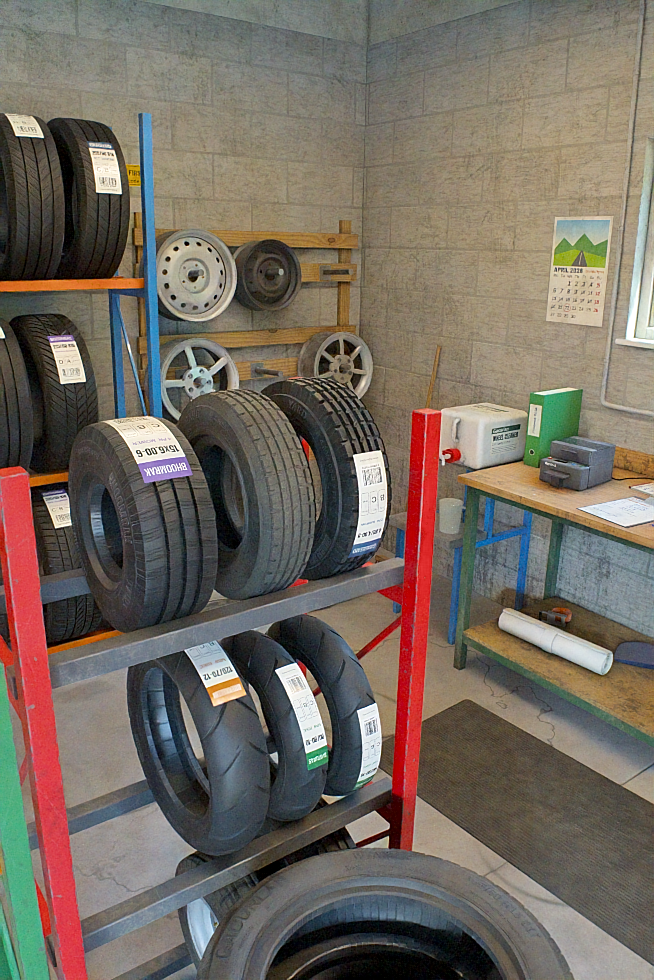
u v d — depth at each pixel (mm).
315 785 1481
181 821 1530
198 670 1377
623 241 3125
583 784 2643
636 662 3044
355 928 1408
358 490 1367
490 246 3704
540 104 3336
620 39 2977
